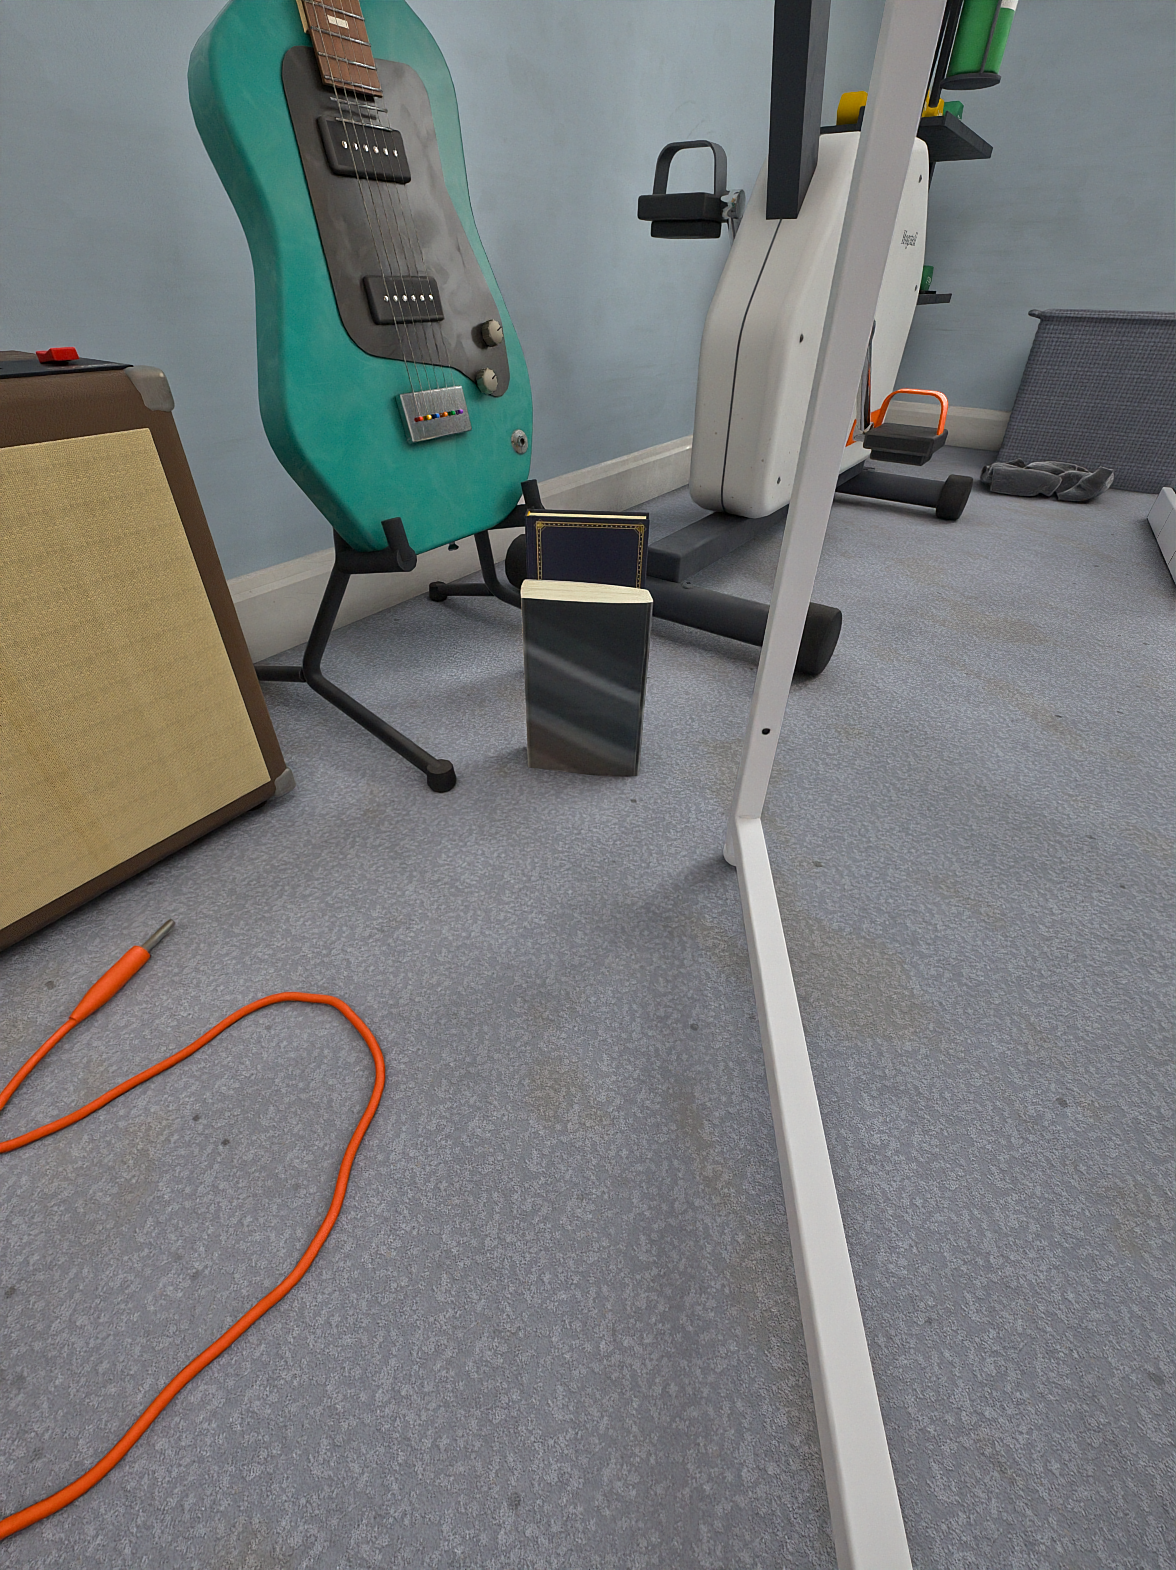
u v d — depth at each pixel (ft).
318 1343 0.984
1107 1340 0.999
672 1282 1.050
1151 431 4.887
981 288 5.835
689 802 2.012
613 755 2.065
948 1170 1.187
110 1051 1.348
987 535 4.181
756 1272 1.061
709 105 3.839
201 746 1.676
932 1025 1.418
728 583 3.465
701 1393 0.945
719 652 2.823
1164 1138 1.236
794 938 1.601
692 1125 1.245
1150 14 4.642
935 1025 1.419
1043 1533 0.844
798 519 1.240
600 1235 1.100
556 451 3.825
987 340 5.980
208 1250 1.076
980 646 2.902
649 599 1.798
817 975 1.517
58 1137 1.213
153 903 1.664
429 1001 1.450
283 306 1.666
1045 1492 0.872
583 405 3.875
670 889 1.725
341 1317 1.009
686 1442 0.905
